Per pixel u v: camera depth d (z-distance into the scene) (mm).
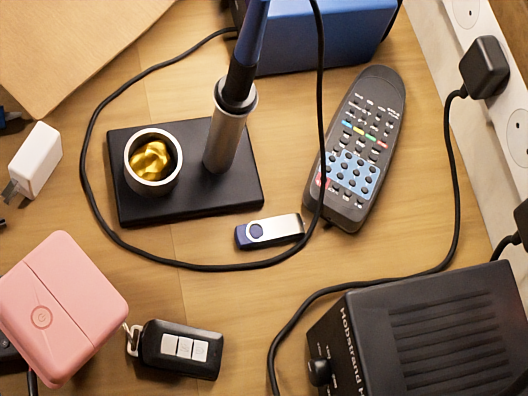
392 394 409
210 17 660
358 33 582
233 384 520
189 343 520
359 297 436
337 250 560
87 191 586
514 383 236
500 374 410
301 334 533
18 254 569
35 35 613
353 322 431
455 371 413
